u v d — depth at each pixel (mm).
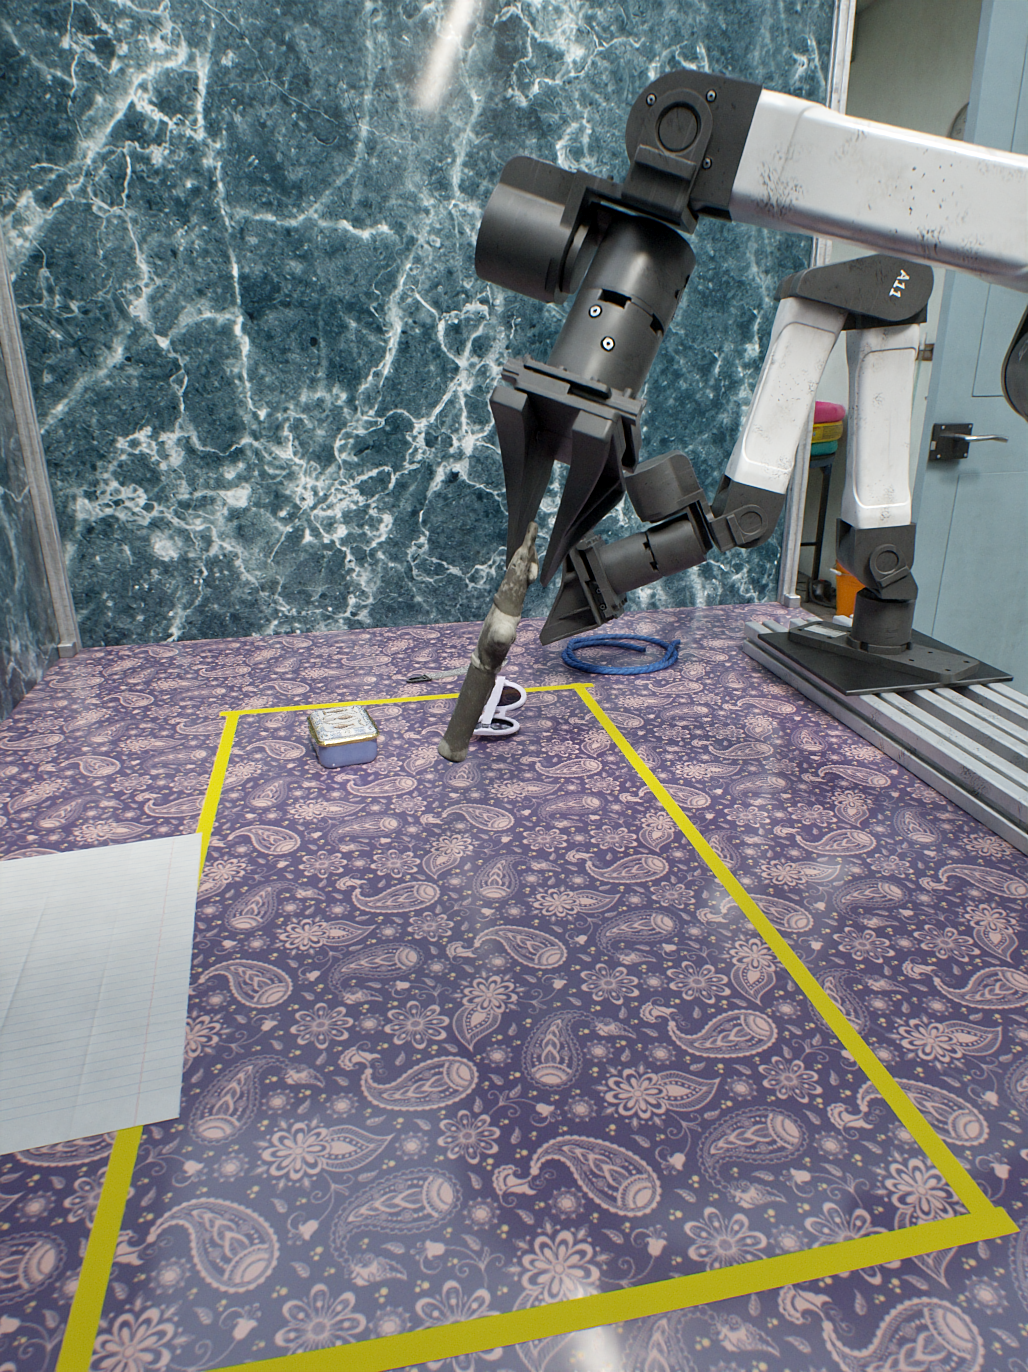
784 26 1055
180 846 684
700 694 980
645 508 898
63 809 742
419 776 796
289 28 958
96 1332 338
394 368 1110
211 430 1094
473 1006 514
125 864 660
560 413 472
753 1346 333
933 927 579
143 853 674
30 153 952
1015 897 609
